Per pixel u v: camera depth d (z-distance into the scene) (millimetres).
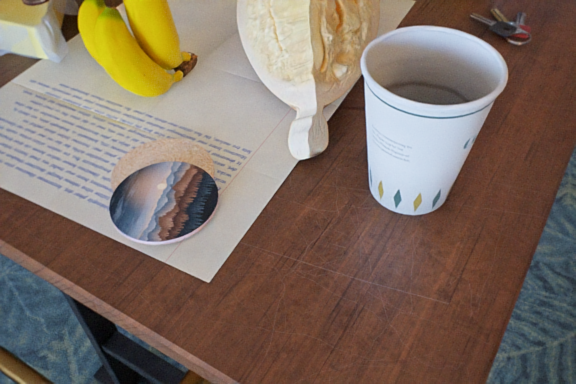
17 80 528
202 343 338
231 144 460
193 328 345
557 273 1441
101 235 398
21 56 558
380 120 349
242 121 480
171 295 362
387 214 405
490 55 356
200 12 608
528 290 1408
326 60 460
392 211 407
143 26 471
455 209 407
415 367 325
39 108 498
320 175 434
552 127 467
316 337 339
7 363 385
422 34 377
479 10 600
